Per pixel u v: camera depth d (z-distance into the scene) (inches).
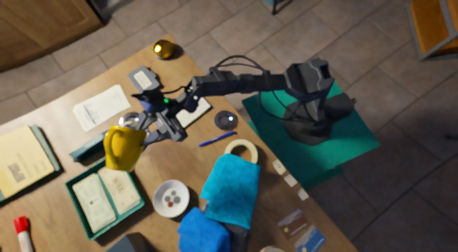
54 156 33.99
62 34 71.26
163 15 79.26
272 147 41.63
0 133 35.28
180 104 23.87
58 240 30.68
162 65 38.72
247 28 77.18
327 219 30.87
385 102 68.04
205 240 28.37
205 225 28.82
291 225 30.65
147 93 19.84
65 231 30.96
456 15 64.23
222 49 74.69
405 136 64.78
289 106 43.77
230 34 76.51
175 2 80.99
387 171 61.83
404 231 57.53
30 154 33.27
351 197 59.82
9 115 68.17
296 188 32.14
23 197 32.43
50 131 35.27
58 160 33.86
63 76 72.09
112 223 30.93
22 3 62.26
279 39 75.61
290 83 26.39
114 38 76.44
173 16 79.09
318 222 30.76
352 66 72.01
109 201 31.78
